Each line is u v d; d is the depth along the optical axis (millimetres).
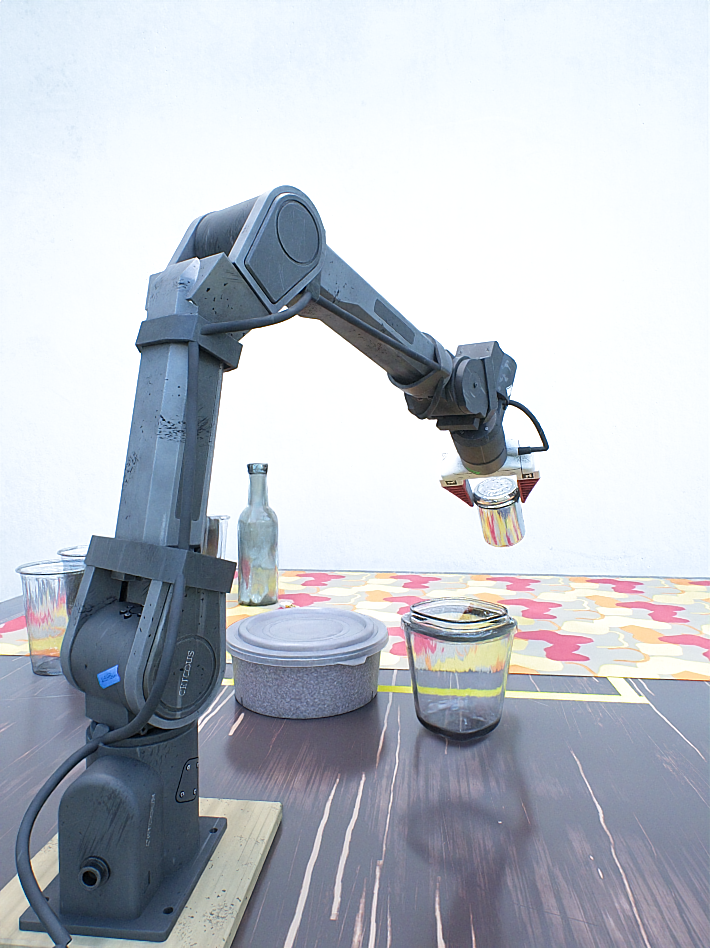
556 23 1485
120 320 1597
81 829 322
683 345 1481
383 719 603
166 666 314
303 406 1563
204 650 359
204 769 508
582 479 1510
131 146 1581
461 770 506
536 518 1522
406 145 1523
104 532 1616
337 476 1560
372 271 1539
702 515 1488
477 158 1509
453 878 377
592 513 1510
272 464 1574
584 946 325
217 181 1565
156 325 376
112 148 1586
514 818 440
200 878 360
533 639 860
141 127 1578
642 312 1487
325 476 1563
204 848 379
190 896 345
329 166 1540
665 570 1499
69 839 323
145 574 345
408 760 523
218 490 1587
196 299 371
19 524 1636
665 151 1472
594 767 511
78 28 1584
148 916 324
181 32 1562
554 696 660
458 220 1517
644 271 1484
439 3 1507
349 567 1564
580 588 1186
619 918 345
